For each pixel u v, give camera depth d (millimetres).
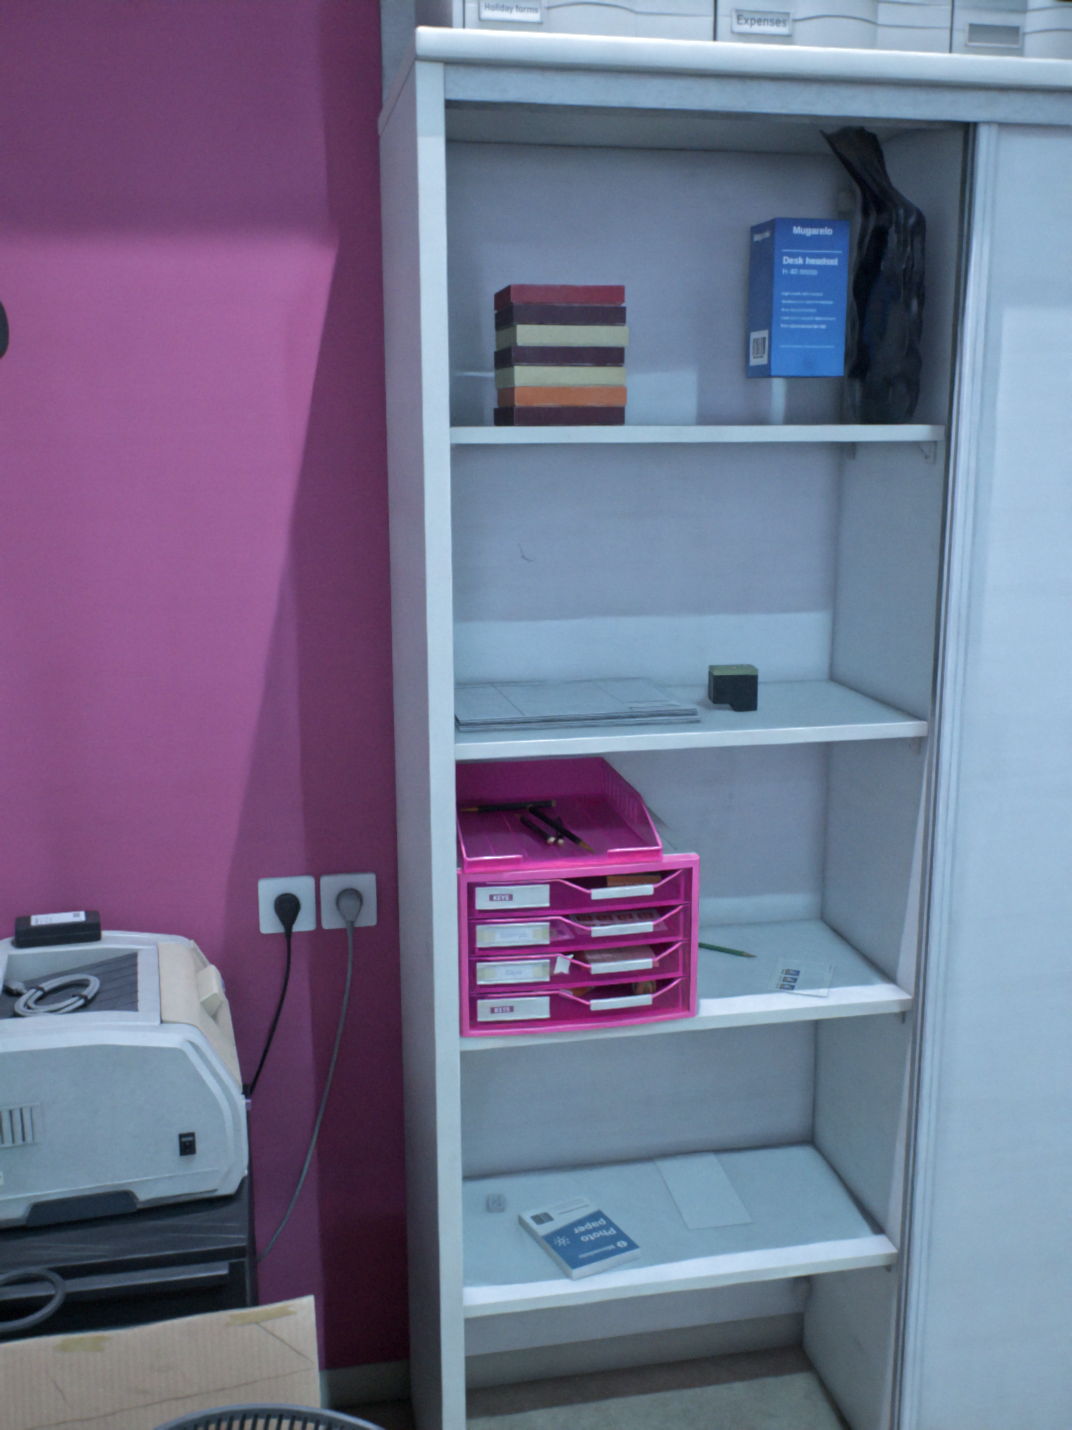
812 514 2083
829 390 2048
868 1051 2067
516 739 1738
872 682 1997
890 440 1740
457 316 1923
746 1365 2344
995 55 1603
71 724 1946
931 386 1785
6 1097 1621
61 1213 1675
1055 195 1643
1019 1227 1938
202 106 1817
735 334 2004
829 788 2167
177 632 1949
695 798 2140
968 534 1697
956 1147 1891
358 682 2014
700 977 1984
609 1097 2216
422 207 1484
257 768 2010
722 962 2039
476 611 2013
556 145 1922
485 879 1748
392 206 1735
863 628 2018
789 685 2090
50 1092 1634
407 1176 2145
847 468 2048
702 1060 2235
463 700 1890
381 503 1968
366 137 1864
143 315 1855
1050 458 1710
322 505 1952
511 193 1903
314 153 1856
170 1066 1667
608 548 2032
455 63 1466
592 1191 2151
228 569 1945
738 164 1955
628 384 1988
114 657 1939
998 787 1790
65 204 1809
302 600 1974
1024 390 1685
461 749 1713
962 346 1658
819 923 2197
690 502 2042
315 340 1905
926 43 1581
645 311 1972
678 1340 2346
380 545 1979
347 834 2057
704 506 2047
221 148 1832
